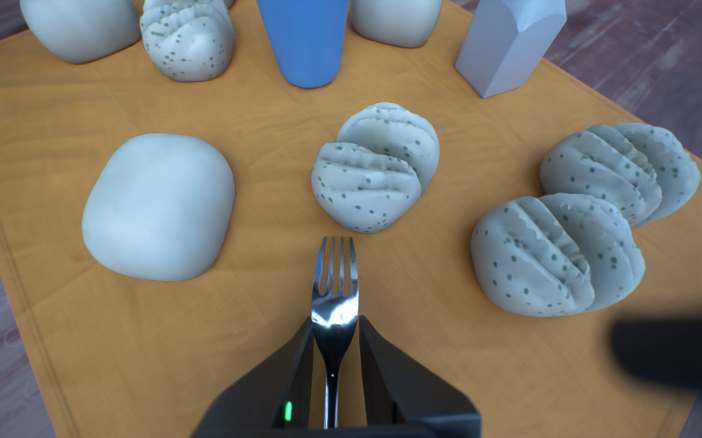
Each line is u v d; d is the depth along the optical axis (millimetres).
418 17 229
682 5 320
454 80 242
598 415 140
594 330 158
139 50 248
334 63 217
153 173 132
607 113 233
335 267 170
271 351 149
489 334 156
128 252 124
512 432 136
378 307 161
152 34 196
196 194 139
